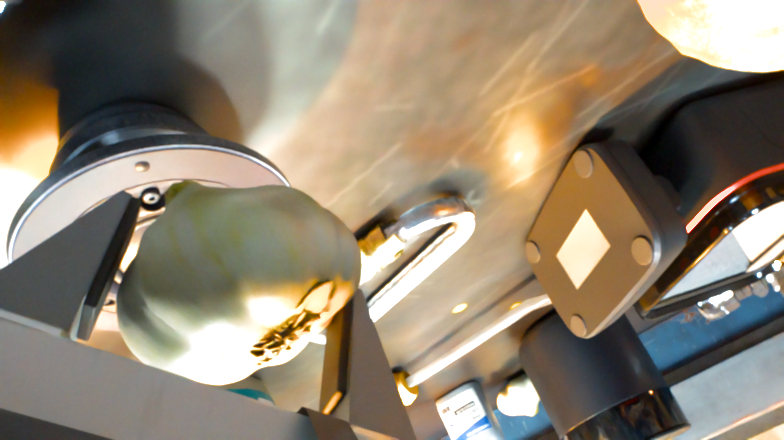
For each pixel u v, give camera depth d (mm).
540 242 338
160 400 75
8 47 150
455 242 302
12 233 153
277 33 175
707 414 601
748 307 618
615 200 275
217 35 169
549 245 332
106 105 175
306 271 112
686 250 302
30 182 188
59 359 72
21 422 52
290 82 192
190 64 173
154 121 167
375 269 281
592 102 262
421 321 399
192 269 105
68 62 159
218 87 184
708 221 284
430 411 606
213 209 108
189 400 77
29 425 52
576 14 214
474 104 234
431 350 454
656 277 290
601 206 284
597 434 452
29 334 71
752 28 173
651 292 333
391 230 273
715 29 177
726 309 445
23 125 170
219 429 77
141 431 71
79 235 111
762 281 426
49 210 149
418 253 319
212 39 169
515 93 238
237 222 106
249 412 80
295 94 197
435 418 638
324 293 121
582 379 458
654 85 269
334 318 141
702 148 280
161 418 74
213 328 110
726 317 624
